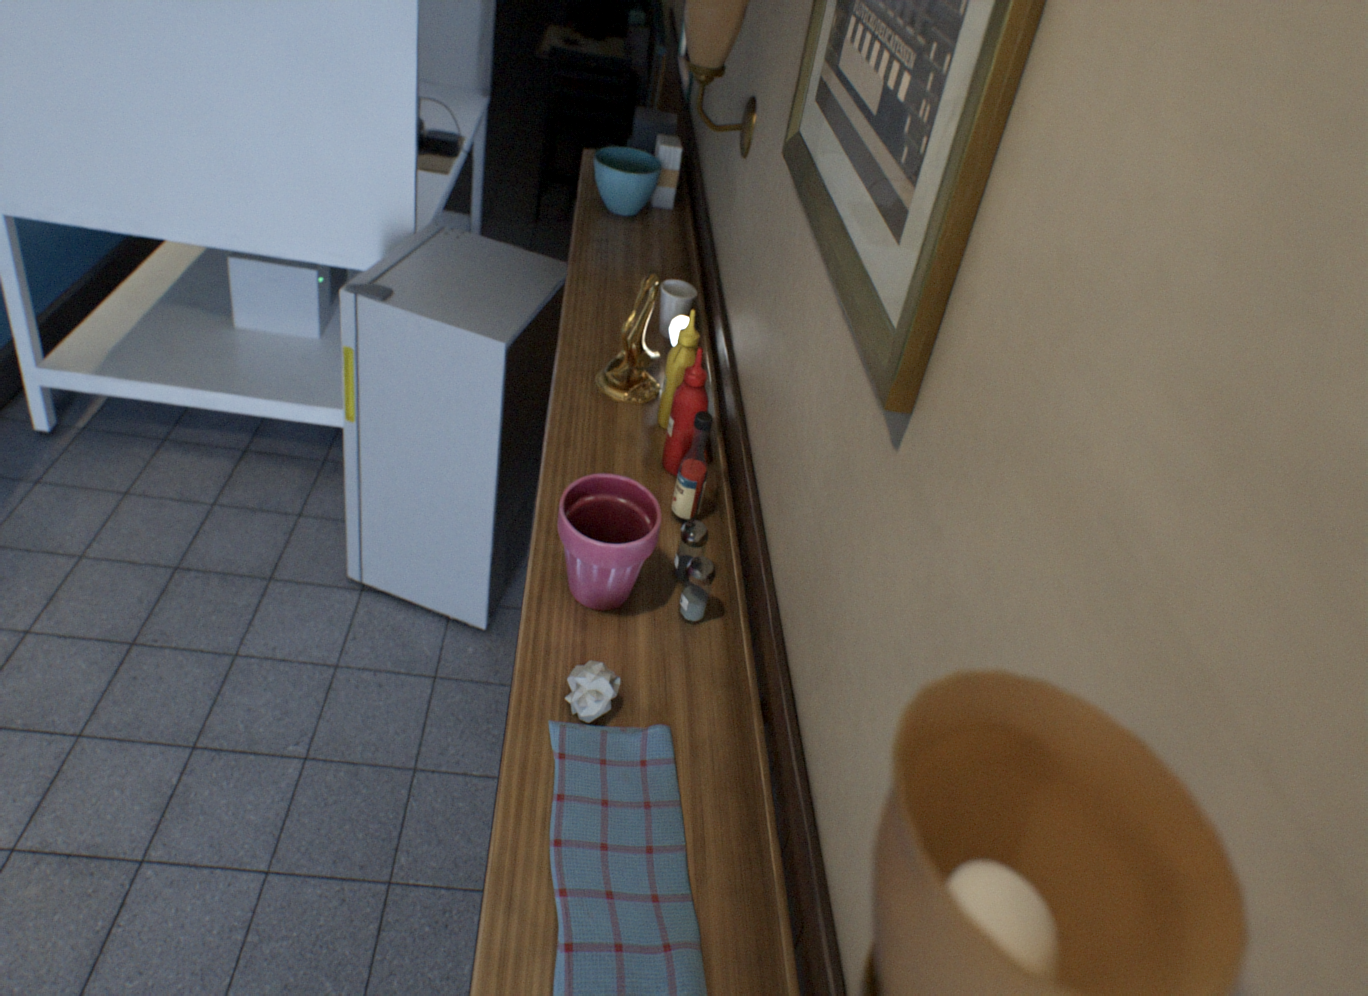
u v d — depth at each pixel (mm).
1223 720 380
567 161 5784
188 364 2938
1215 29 432
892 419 800
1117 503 468
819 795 885
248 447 3038
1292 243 371
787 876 959
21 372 3066
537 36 8296
